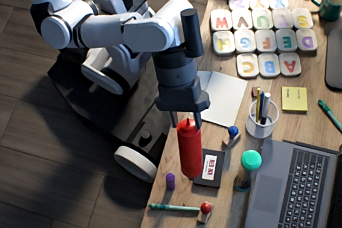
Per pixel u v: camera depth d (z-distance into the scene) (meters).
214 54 1.590
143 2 1.619
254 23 1.611
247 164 1.230
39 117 2.330
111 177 2.206
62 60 2.230
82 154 2.252
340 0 1.611
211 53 1.592
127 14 1.061
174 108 1.123
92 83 2.202
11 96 2.378
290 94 1.517
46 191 2.186
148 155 2.049
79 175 2.213
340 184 1.334
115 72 2.014
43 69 2.433
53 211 2.149
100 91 2.185
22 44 2.495
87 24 1.103
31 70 2.432
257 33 1.596
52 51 2.473
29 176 2.215
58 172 2.220
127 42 1.031
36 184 2.199
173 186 1.391
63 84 2.204
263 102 1.435
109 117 2.135
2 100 2.371
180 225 1.376
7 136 2.295
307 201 1.371
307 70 1.561
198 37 1.007
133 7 1.685
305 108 1.497
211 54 1.590
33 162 2.241
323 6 1.586
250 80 1.550
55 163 2.237
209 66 1.573
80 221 2.129
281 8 1.634
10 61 2.457
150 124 2.094
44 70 2.430
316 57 1.579
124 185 2.191
